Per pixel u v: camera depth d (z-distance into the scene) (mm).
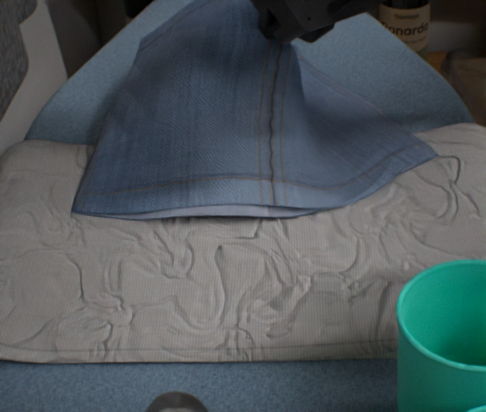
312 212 683
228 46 705
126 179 702
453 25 1577
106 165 718
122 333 596
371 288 618
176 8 963
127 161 710
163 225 681
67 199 708
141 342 589
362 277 627
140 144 710
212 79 698
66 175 731
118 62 879
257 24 712
